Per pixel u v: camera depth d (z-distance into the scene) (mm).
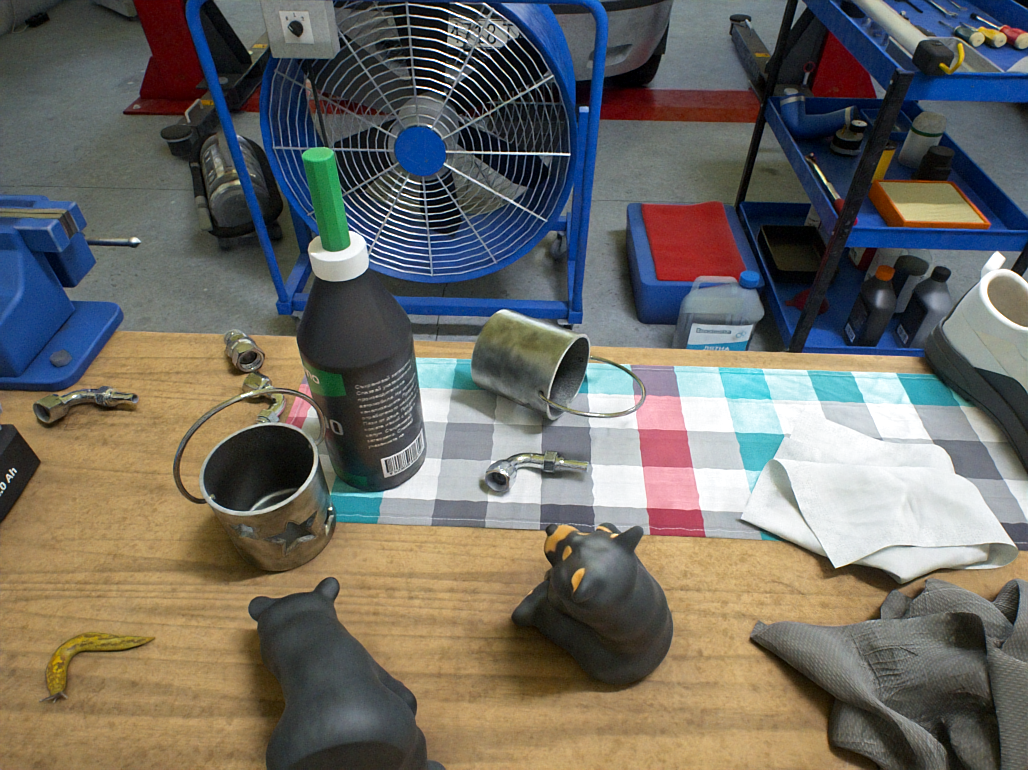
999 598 483
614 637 408
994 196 1655
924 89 1303
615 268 2318
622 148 2986
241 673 460
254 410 638
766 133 3100
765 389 658
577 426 622
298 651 388
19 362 646
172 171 2823
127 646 470
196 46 1411
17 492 560
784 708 444
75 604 496
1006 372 597
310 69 1538
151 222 2530
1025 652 430
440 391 655
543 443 607
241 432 504
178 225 2515
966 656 416
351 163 1963
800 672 461
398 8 1643
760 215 2330
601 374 673
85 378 669
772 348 2018
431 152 1701
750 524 546
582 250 1746
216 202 2217
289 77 1594
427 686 454
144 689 452
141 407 641
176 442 609
